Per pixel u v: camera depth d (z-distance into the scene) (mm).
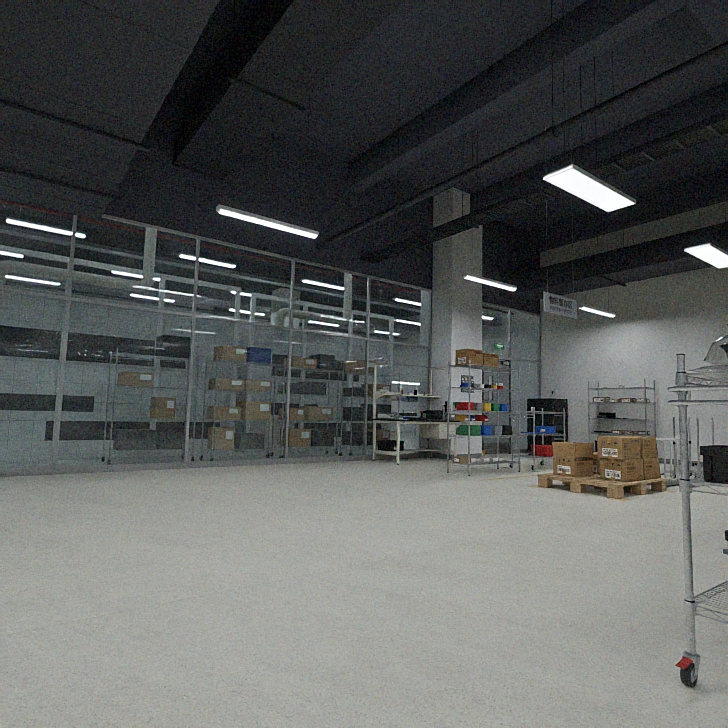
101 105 4031
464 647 1845
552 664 1736
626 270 9143
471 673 1661
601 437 5824
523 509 4600
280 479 6149
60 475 5992
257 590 2369
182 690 1517
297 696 1501
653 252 8761
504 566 2848
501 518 4172
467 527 3806
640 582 2632
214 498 4742
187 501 4555
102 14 3086
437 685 1582
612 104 4426
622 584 2593
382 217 7097
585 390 11245
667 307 9988
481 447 9917
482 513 4362
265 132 6243
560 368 11790
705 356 9381
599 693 1561
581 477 5996
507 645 1870
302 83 5288
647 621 2127
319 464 7977
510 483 6339
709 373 1654
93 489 5065
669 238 8565
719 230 7968
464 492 5509
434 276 10125
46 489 4992
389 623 2038
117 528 3489
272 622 2018
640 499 5349
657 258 8698
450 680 1614
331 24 4470
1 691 1486
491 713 1441
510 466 8230
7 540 3112
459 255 9884
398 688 1559
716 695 1567
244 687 1542
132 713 1397
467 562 2906
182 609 2123
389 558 2945
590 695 1549
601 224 10685
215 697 1485
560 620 2113
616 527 3944
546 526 3914
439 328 9890
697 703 1520
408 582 2536
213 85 5850
